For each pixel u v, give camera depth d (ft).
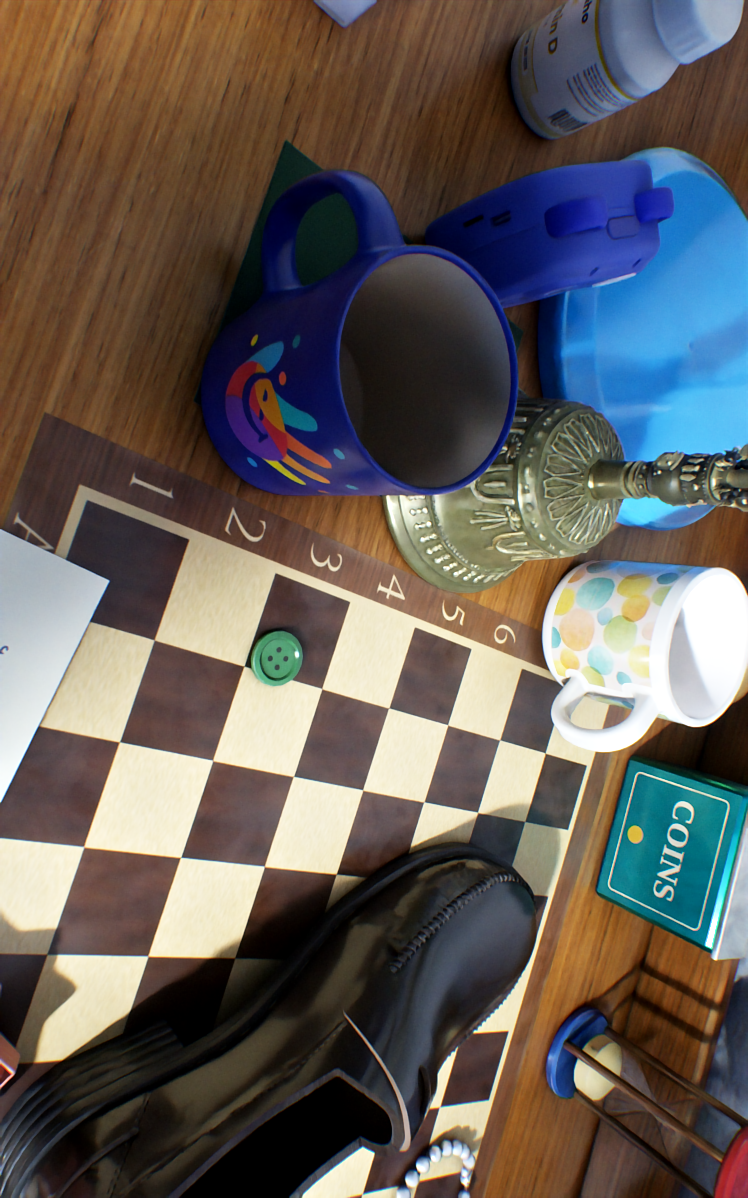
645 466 1.022
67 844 0.982
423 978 1.136
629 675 1.294
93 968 1.023
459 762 1.390
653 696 1.271
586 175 0.991
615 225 1.026
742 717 1.834
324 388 0.771
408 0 1.133
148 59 0.926
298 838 1.198
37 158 0.867
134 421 0.969
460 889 1.279
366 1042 1.031
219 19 0.971
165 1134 0.904
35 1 0.848
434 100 1.182
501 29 1.244
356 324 1.046
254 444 0.940
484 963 1.261
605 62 1.133
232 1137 0.901
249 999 1.179
